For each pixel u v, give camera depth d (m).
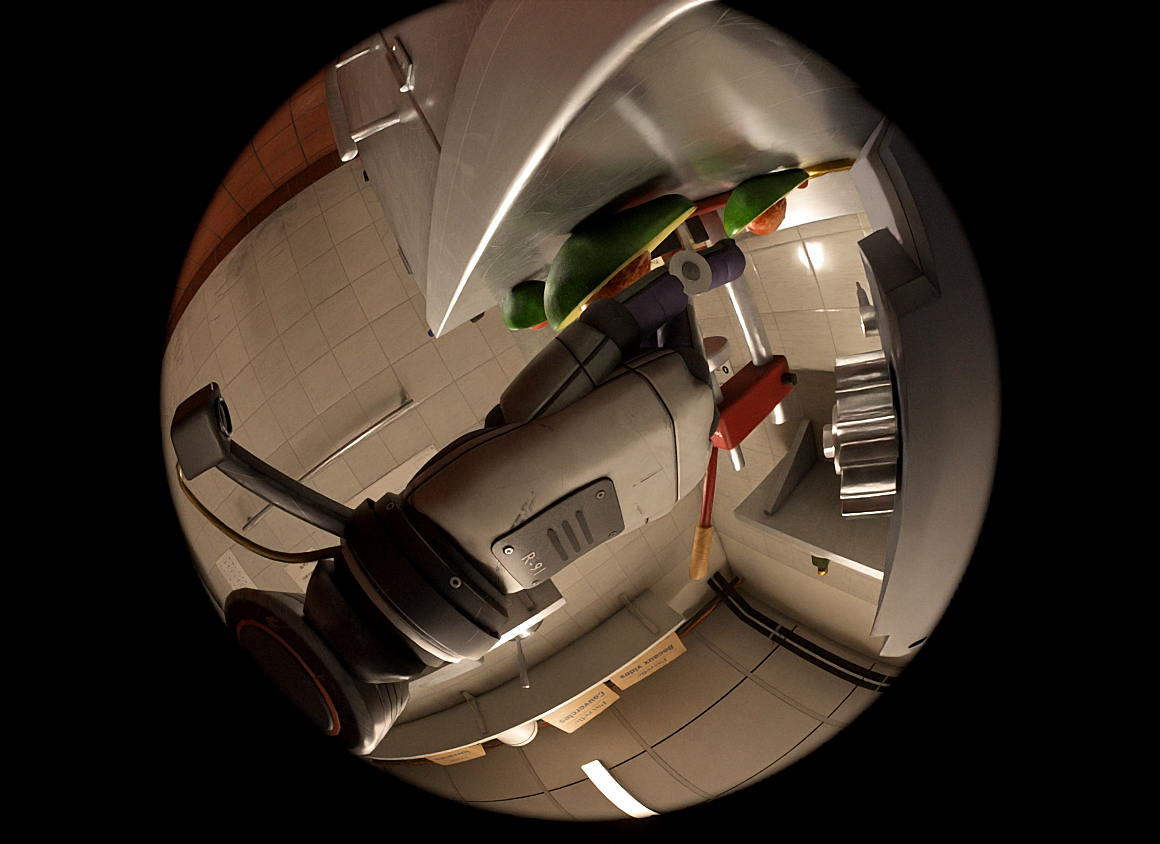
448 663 0.869
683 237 0.870
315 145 0.716
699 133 0.080
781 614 1.453
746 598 1.683
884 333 0.120
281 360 0.881
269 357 0.859
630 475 0.110
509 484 0.098
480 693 1.244
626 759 1.032
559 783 0.945
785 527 0.731
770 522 0.772
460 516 0.095
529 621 0.957
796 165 0.257
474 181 0.089
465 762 1.153
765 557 1.363
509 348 1.190
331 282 0.929
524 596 1.017
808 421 0.818
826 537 0.631
